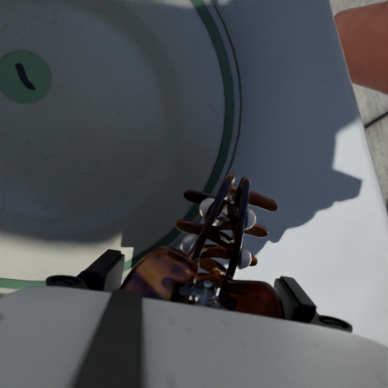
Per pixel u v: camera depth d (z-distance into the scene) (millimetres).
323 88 246
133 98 200
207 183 221
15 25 174
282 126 245
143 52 194
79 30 182
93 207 213
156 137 211
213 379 64
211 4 189
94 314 87
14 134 188
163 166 215
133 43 191
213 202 167
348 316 320
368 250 303
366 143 272
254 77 229
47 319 82
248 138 241
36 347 69
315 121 252
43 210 205
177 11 187
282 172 256
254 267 274
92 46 186
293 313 143
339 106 254
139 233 220
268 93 235
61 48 182
